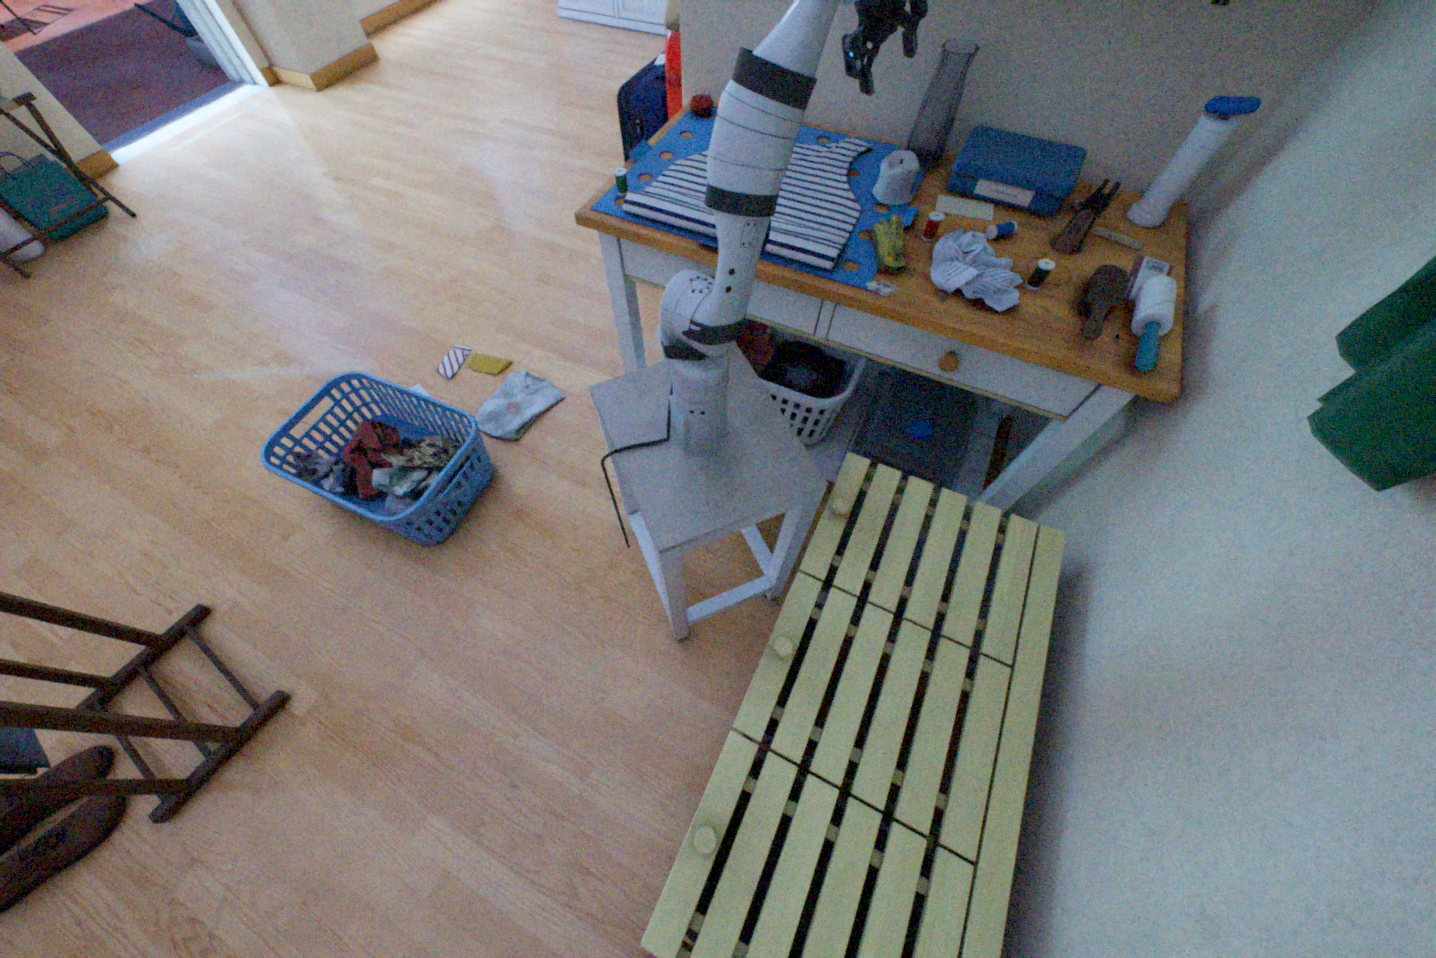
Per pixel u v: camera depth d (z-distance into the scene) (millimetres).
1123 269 873
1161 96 939
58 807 1222
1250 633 526
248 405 1873
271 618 1458
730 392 1001
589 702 1318
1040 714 824
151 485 1705
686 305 669
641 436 953
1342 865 377
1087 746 689
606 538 1554
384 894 1128
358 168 2699
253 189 2625
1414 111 600
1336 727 417
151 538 1602
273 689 1358
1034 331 852
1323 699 435
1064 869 638
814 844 658
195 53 3381
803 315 1041
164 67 3440
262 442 1783
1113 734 652
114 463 1756
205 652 1381
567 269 2217
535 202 2487
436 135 2854
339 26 3160
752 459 919
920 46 1041
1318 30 805
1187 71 901
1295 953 383
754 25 1145
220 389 1918
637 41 3422
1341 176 671
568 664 1368
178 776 1259
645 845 1159
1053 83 992
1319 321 607
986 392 983
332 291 2190
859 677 760
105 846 1190
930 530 879
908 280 927
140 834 1200
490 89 3124
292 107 3082
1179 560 667
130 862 1172
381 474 1528
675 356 754
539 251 2288
